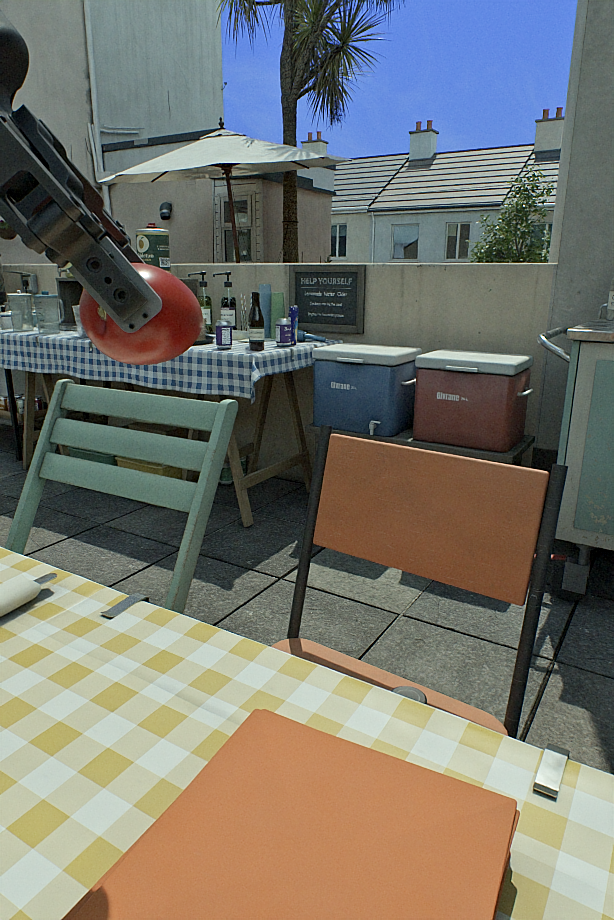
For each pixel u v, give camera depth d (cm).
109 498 301.5
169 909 27.5
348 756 36.4
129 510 286.6
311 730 38.4
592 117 222.8
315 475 104.5
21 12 823.9
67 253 25.8
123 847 34.6
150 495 109.1
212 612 200.8
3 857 33.9
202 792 33.8
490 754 41.4
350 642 185.0
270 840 30.9
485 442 231.8
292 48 830.5
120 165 943.2
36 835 35.3
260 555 241.7
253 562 235.8
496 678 168.9
